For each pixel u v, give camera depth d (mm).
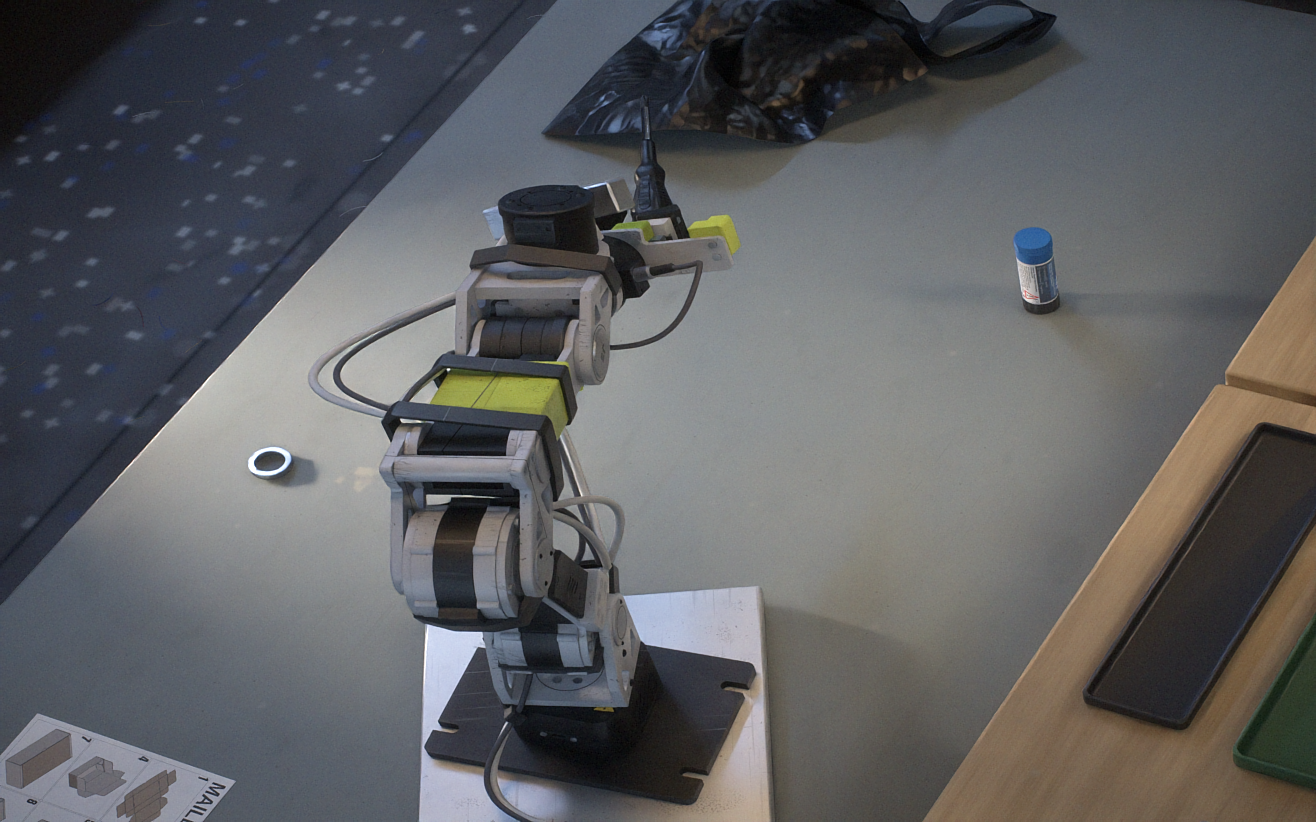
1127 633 1844
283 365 2265
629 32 2460
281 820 1988
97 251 3439
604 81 2402
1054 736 1811
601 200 1900
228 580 2132
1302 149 2262
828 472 2119
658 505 2121
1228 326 2156
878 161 2318
